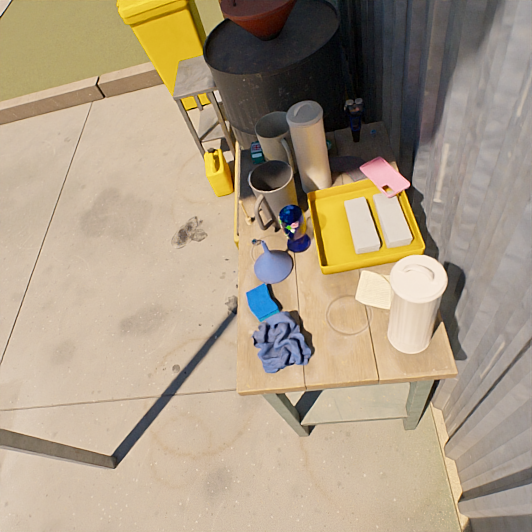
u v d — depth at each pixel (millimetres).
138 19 2666
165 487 1784
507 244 708
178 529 1682
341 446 1700
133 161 3140
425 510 1513
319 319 1106
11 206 3215
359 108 1312
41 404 2167
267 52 1582
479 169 802
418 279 775
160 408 1989
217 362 2048
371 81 2069
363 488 1600
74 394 2151
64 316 2461
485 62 749
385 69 1619
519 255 711
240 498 1688
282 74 1503
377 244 1152
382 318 1064
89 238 2786
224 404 1921
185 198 2766
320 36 1552
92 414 2062
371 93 2127
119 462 1895
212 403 1938
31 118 3922
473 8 725
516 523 966
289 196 1196
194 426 1900
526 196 613
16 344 2435
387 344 1024
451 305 1256
